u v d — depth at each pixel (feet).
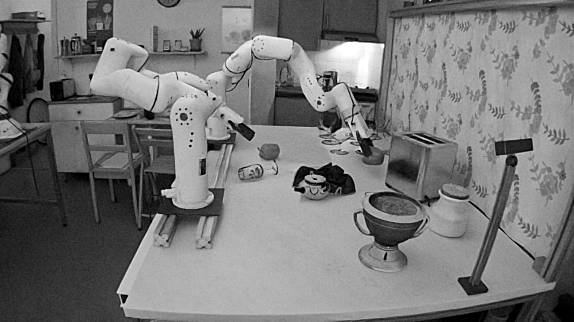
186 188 3.202
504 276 2.565
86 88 10.549
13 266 6.169
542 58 2.703
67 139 9.942
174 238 2.994
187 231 3.123
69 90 9.920
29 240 7.182
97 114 9.797
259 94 10.133
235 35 10.497
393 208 2.669
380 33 11.369
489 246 2.312
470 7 3.629
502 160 3.390
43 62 13.506
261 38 4.554
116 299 5.862
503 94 3.380
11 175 10.672
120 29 10.045
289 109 11.622
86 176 11.147
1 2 10.326
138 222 8.243
